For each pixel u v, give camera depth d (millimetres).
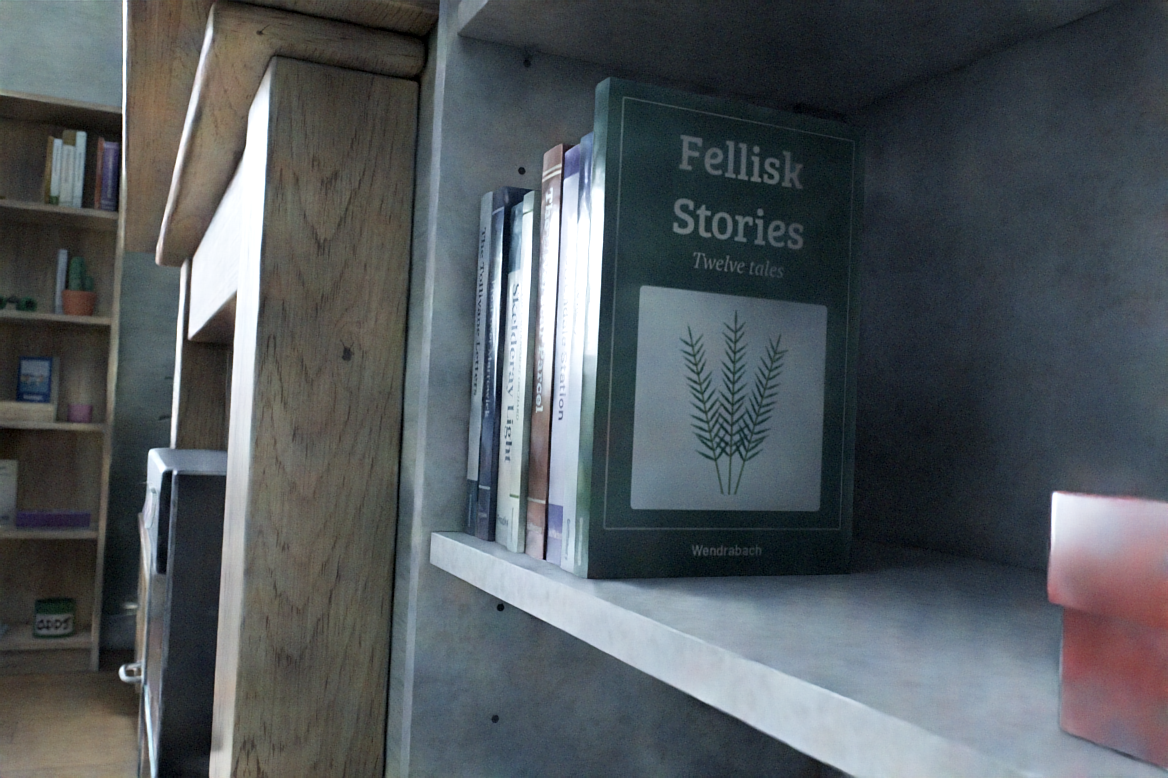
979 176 592
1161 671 205
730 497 456
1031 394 549
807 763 688
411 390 698
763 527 463
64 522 2954
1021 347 557
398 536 707
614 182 435
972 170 597
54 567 3139
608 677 630
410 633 590
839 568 479
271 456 674
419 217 704
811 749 260
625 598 383
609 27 573
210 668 939
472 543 536
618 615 363
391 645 708
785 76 638
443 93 593
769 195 467
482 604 598
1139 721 209
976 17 537
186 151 954
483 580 497
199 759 934
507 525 529
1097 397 512
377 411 703
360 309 699
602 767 627
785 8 537
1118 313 504
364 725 696
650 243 441
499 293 553
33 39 3170
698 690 312
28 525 2913
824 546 476
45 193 2930
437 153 595
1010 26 546
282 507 677
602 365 431
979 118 594
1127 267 501
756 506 461
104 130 3193
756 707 283
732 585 429
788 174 471
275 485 675
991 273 579
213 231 1217
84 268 3026
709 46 594
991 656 308
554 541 470
